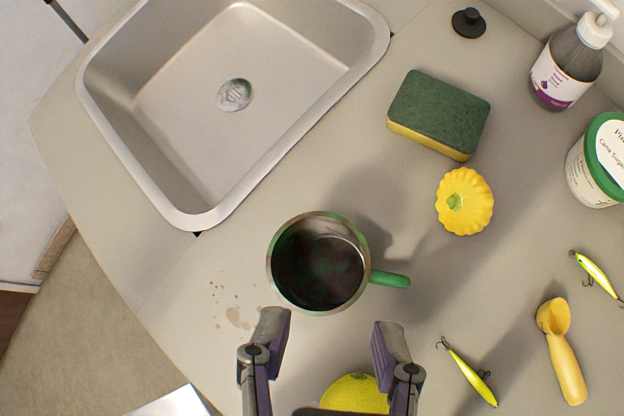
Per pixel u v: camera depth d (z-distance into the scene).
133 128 0.519
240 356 0.117
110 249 0.388
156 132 0.569
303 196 0.389
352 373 0.310
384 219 0.378
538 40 0.422
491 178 0.381
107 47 0.476
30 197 1.033
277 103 0.565
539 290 0.349
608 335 0.328
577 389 0.295
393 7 0.444
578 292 0.344
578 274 0.349
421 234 0.372
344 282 0.360
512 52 0.418
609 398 0.307
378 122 0.404
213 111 0.570
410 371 0.123
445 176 0.357
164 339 0.358
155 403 0.461
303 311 0.271
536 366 0.329
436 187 0.382
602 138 0.311
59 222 1.248
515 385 0.326
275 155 0.397
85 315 1.257
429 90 0.375
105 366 1.199
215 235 0.384
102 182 0.410
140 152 0.448
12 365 1.198
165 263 0.380
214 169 0.545
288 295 0.291
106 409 1.149
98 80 0.492
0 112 0.737
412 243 0.370
